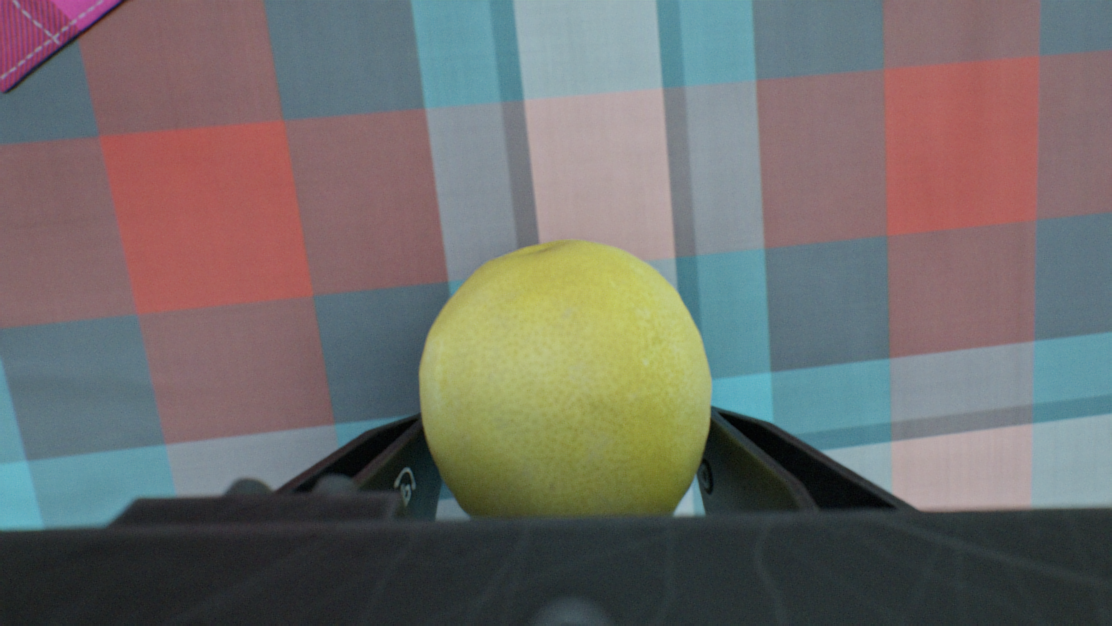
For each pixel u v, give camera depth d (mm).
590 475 63
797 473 79
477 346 65
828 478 74
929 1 117
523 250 86
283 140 111
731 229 121
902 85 119
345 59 110
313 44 109
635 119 116
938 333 128
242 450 119
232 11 107
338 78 110
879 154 121
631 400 63
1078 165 125
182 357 115
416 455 82
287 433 119
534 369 61
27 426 115
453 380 66
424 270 117
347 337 117
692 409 71
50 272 111
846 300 125
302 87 110
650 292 70
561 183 117
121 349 114
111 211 111
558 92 114
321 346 117
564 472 63
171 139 110
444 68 112
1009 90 121
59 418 115
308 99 111
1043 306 129
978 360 129
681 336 71
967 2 118
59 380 114
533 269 69
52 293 112
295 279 115
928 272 125
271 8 108
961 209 124
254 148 111
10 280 111
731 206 120
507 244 117
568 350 62
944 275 126
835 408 128
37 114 107
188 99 109
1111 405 133
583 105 115
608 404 62
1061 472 135
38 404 115
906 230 124
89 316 113
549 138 115
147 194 111
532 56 113
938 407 130
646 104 116
